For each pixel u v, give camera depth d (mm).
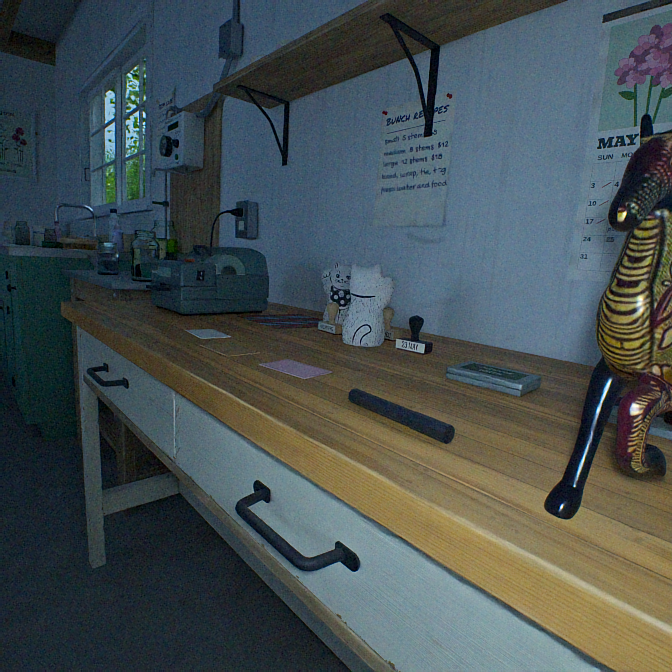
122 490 1276
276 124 1381
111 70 2754
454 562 269
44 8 3179
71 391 2086
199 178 1762
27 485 1661
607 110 694
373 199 1099
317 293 1288
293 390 502
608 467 347
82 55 3082
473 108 878
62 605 1112
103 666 954
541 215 795
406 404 477
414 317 757
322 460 360
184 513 1562
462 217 917
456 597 309
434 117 942
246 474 524
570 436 411
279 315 1128
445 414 452
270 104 1353
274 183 1411
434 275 980
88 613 1095
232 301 1087
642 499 298
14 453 1906
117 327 823
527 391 545
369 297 776
